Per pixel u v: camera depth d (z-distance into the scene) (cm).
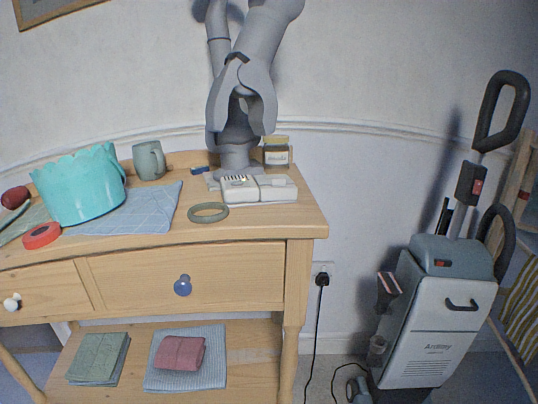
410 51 48.8
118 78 58.2
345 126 66.6
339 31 48.3
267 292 59.5
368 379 109.9
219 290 59.5
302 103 64.1
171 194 56.6
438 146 67.0
